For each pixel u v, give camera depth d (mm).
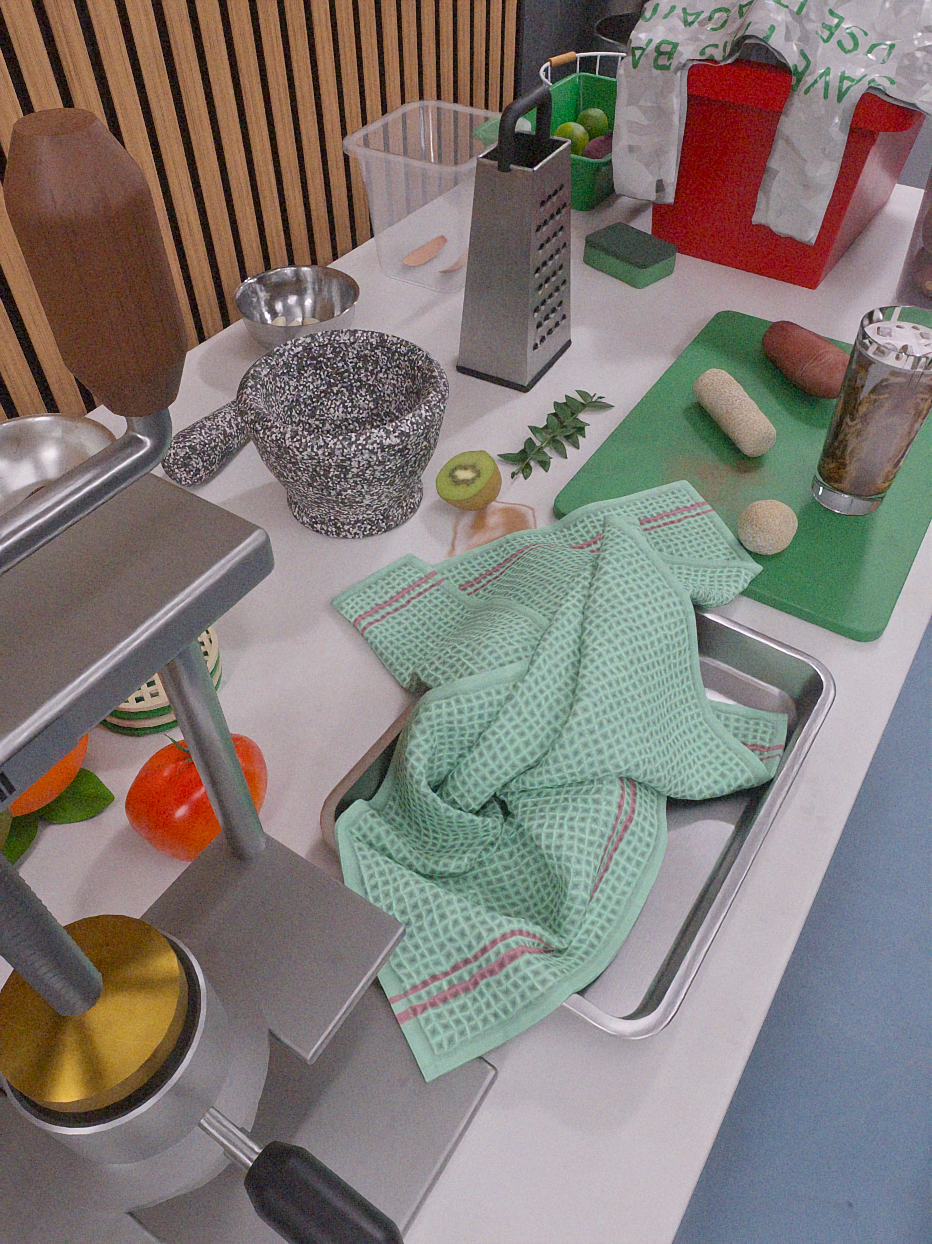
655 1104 453
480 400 876
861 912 1288
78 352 175
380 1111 435
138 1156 296
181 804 499
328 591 699
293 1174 291
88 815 562
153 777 514
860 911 1289
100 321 169
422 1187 413
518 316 837
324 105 1058
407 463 679
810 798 573
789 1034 1175
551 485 787
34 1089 259
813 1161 1076
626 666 540
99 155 154
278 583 705
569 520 739
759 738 599
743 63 891
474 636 572
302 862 381
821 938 1262
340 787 539
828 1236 1025
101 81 826
